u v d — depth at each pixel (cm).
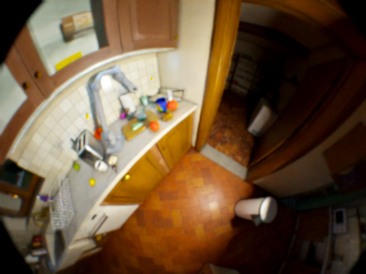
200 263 45.1
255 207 62.7
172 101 69.9
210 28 24.9
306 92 32.1
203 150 159.5
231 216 93.1
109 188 35.2
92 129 47.6
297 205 71.5
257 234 65.4
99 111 32.0
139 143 55.2
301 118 40.4
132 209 76.2
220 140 175.7
